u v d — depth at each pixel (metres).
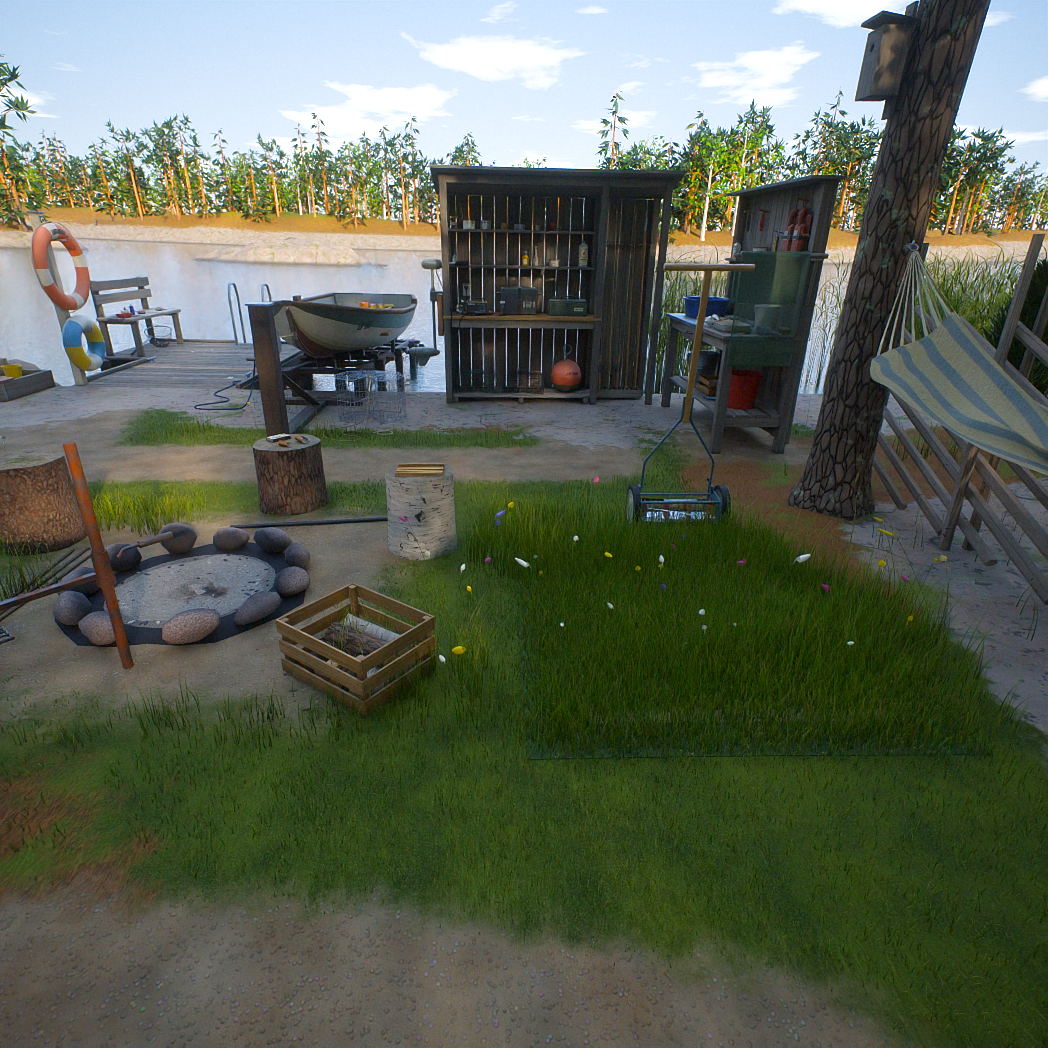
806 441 5.287
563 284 6.388
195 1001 1.358
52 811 1.789
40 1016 1.339
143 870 1.626
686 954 1.455
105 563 2.205
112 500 3.722
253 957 1.436
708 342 5.017
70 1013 1.342
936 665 2.424
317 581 2.978
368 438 5.100
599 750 2.013
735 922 1.525
